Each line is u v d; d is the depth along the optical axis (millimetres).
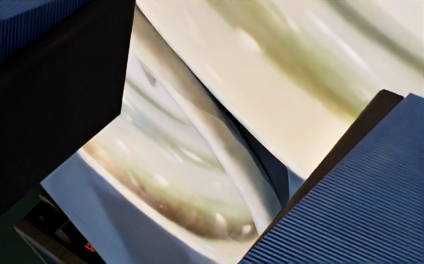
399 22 136
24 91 77
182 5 150
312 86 150
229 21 151
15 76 75
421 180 68
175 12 151
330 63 148
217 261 231
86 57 83
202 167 237
